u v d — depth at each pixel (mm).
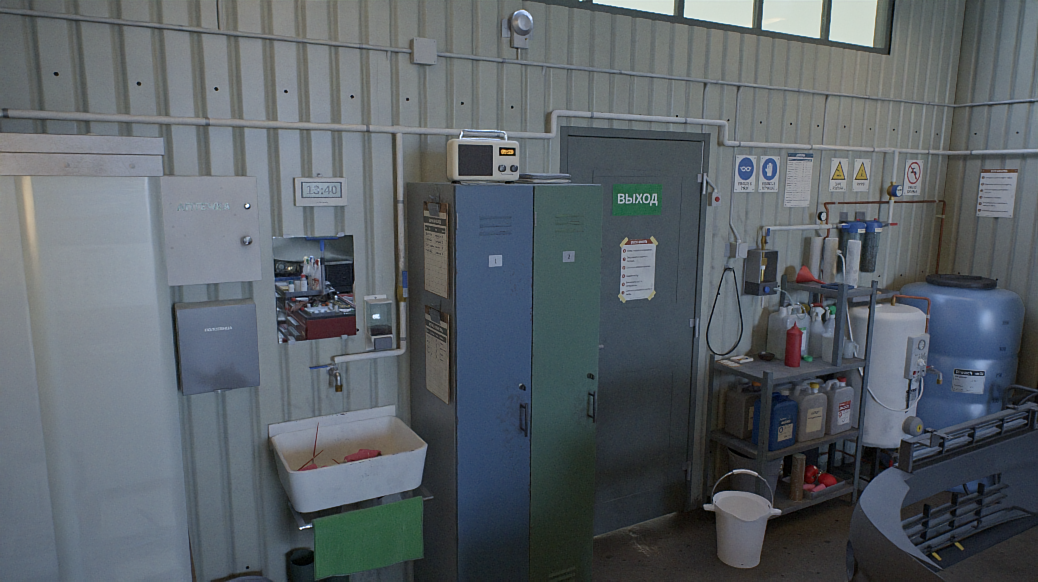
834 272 3838
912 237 4455
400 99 2673
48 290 2195
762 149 3672
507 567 2676
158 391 2347
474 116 2848
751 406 3655
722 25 3426
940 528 2165
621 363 3425
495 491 2595
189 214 2256
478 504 2566
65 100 2153
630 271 3363
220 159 2394
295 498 2326
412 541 2462
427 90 2720
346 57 2549
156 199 2317
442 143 2784
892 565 1547
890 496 1784
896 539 1573
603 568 3253
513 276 2491
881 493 1801
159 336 2385
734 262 3698
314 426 2689
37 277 2187
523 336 2551
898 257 4419
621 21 3114
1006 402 3864
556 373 2650
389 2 2602
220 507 2574
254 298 2520
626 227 3311
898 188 4111
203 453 2515
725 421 3759
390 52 2612
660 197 3381
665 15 3247
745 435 3668
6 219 2136
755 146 3578
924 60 4236
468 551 2577
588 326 2691
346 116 2582
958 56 4401
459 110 2799
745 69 3526
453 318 2422
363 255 2695
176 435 2461
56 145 1071
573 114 3006
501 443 2575
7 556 1712
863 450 4317
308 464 2675
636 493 3607
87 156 1093
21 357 1579
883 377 3825
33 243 2168
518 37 2840
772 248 3844
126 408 2307
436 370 2560
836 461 4421
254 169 2453
